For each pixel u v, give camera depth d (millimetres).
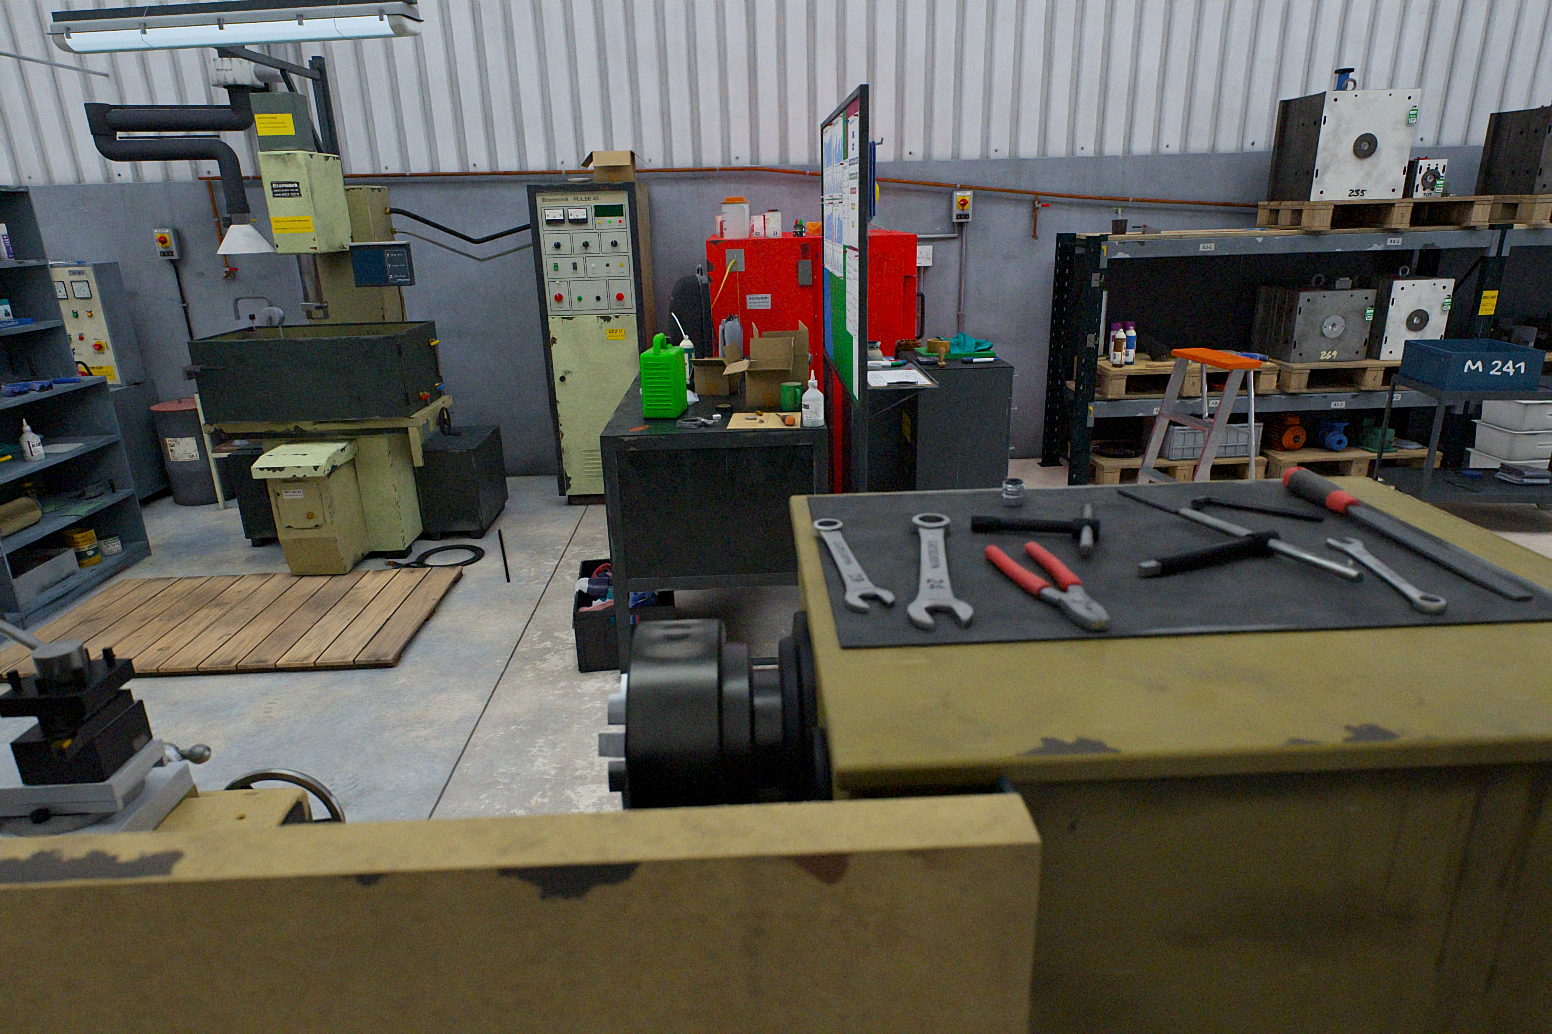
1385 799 615
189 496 5659
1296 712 627
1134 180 5651
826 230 4276
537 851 524
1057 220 5711
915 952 543
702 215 5634
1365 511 966
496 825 547
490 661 3604
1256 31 5466
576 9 5288
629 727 864
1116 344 5313
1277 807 614
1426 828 623
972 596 818
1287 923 645
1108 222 5724
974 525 971
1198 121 5585
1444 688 652
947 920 536
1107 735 607
